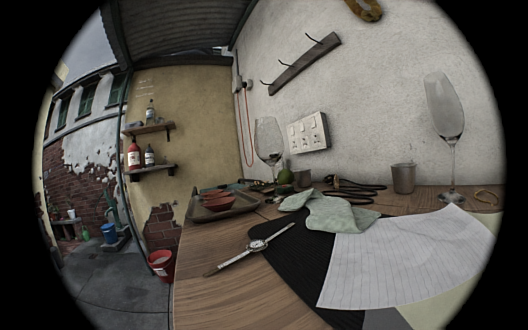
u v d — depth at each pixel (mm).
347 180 398
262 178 1027
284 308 68
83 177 1027
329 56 379
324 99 460
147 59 779
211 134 1253
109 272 522
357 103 354
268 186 493
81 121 1601
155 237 941
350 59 318
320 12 309
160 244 959
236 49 1135
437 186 169
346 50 314
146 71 854
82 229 765
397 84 224
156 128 923
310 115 493
